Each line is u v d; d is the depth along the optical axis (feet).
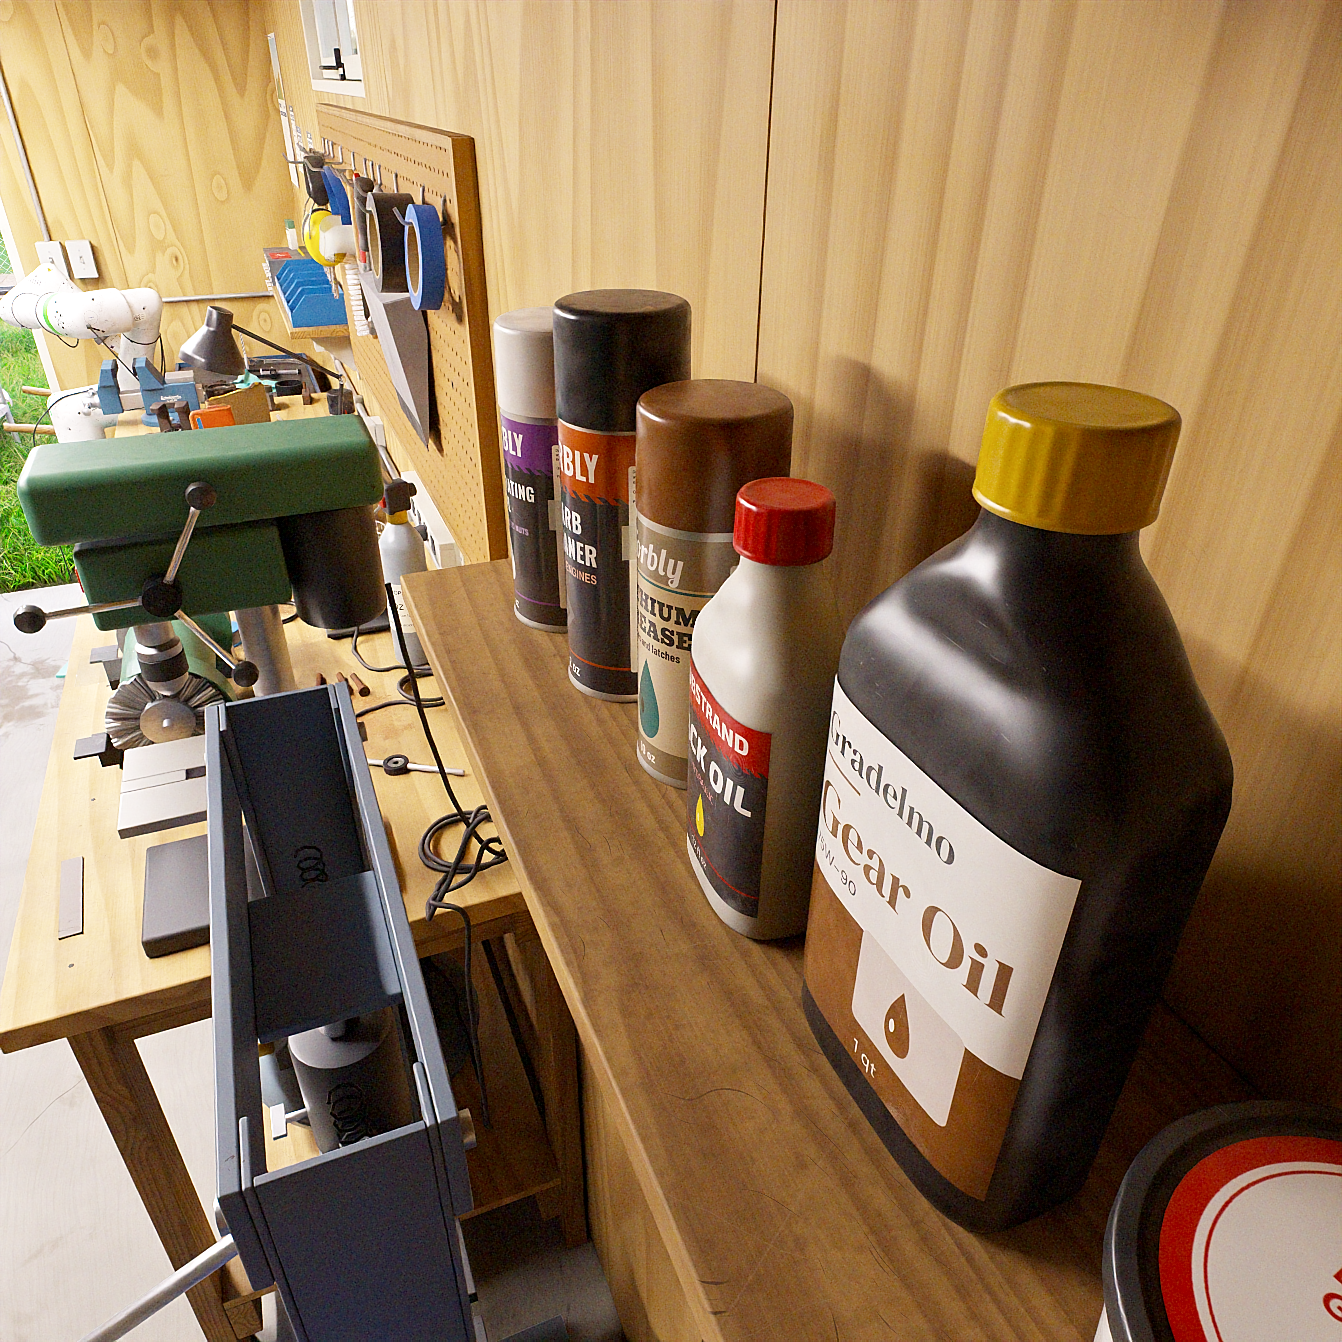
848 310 1.522
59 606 12.609
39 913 3.979
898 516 1.504
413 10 3.915
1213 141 0.919
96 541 3.186
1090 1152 0.911
